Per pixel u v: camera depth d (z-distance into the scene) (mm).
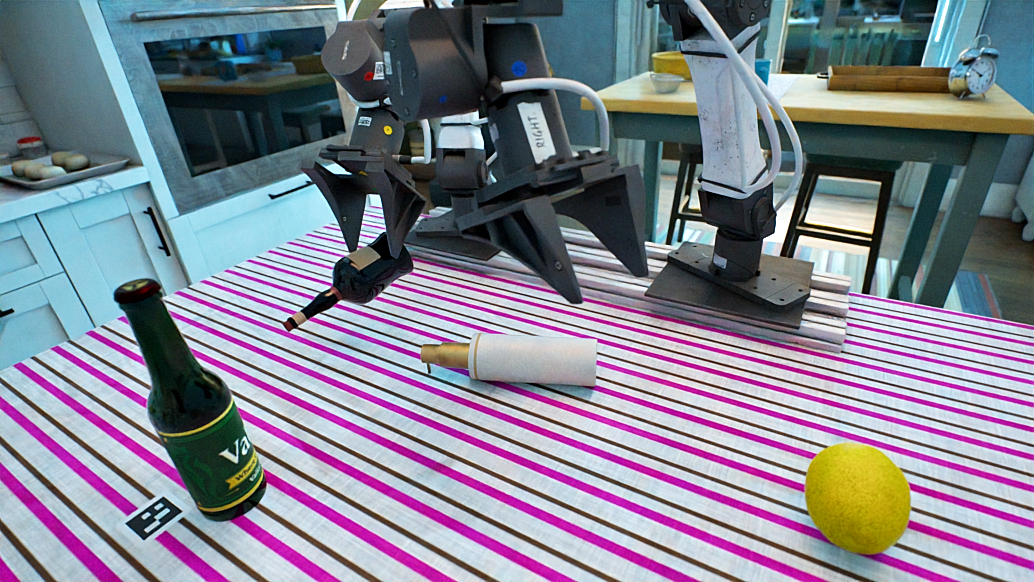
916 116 1324
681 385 601
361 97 570
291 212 1874
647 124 1741
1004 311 2117
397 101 367
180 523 468
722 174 625
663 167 3936
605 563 416
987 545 409
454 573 415
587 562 417
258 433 566
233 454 446
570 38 3762
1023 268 2423
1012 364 601
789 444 514
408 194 617
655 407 571
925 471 476
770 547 420
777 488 469
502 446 532
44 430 585
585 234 925
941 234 1455
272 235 1827
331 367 665
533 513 460
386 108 595
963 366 603
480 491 484
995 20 2620
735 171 611
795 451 506
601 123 416
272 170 1767
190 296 857
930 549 410
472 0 395
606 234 422
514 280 849
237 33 1570
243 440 457
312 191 1933
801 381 596
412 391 616
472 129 846
